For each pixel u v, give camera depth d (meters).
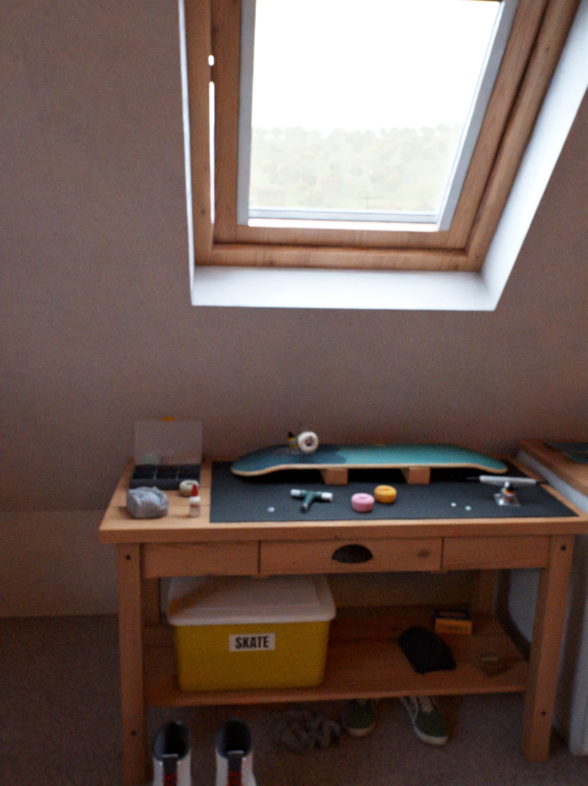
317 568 1.701
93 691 2.136
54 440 2.147
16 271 1.632
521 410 2.188
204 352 1.887
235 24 1.412
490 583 2.251
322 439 2.237
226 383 1.993
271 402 2.074
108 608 2.570
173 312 1.766
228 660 1.817
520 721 2.052
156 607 2.147
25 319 1.751
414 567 1.728
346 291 1.831
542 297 1.812
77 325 1.779
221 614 1.781
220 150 1.626
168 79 1.307
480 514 1.716
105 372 1.923
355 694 1.852
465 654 2.038
